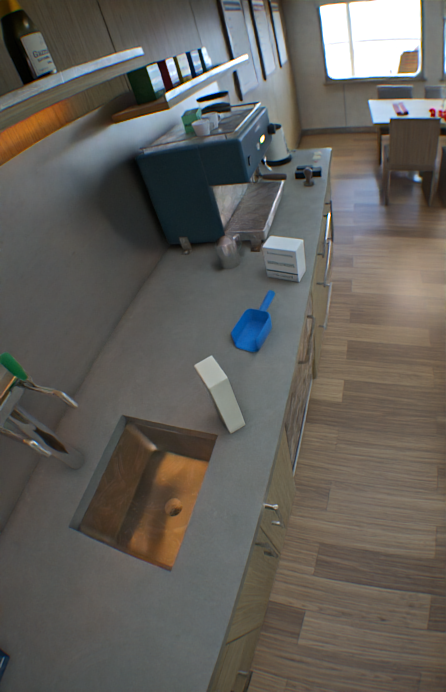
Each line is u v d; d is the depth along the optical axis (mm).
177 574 627
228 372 954
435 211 2742
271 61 2906
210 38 1676
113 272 1169
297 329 997
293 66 4018
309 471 1585
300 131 4686
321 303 1753
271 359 948
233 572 608
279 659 1060
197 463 1032
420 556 1185
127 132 1136
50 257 900
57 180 881
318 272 1526
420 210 2800
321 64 3881
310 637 1093
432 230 2570
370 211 2951
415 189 3065
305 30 3579
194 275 1302
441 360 1780
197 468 1021
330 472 1554
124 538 914
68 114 881
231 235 1327
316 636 1090
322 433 1700
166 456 1073
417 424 1584
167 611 577
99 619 583
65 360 990
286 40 3640
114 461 915
